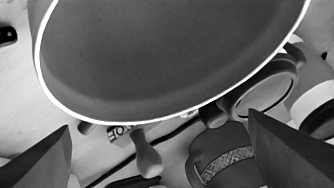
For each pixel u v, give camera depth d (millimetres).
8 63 388
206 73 343
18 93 420
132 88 336
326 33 545
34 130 471
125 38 352
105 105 314
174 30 358
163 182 685
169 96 338
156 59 352
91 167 571
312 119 457
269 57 323
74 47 321
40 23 223
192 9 356
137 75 343
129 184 629
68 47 316
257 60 328
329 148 142
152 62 350
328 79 466
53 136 174
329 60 598
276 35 318
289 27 308
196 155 594
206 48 349
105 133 525
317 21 519
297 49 439
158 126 558
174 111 334
